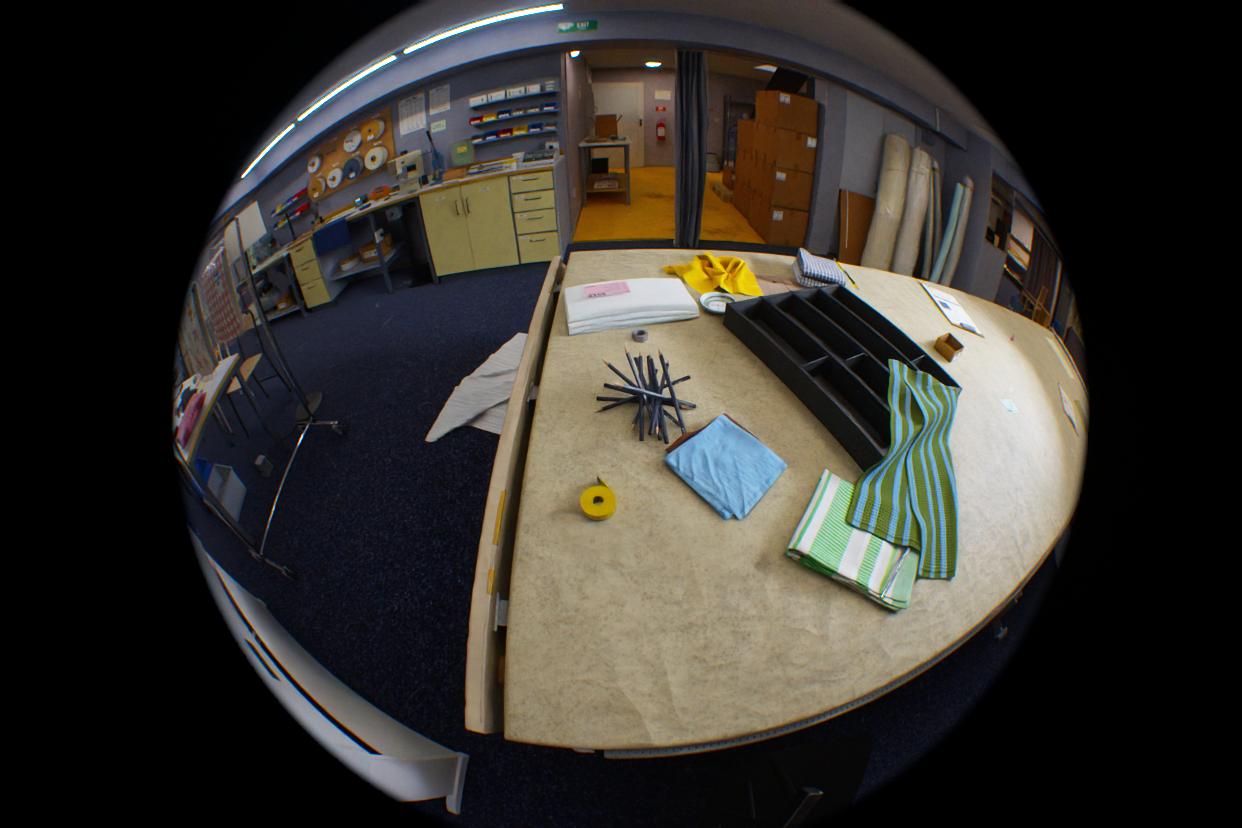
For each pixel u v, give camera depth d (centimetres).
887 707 73.6
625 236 345.3
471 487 152.5
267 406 190.0
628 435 64.3
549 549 49.8
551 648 39.7
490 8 94.4
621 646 40.2
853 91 203.2
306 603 99.5
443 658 99.1
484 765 69.0
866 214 292.4
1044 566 78.3
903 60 82.3
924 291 113.1
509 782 65.0
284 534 121.7
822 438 62.9
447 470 158.3
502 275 292.8
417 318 253.2
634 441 63.3
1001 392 71.6
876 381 70.5
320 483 147.6
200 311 50.1
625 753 32.7
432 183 235.5
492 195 239.5
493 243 268.8
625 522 52.9
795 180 289.5
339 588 110.3
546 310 97.0
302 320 283.3
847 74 161.9
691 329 86.0
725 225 377.2
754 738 32.8
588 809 59.0
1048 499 41.7
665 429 62.6
